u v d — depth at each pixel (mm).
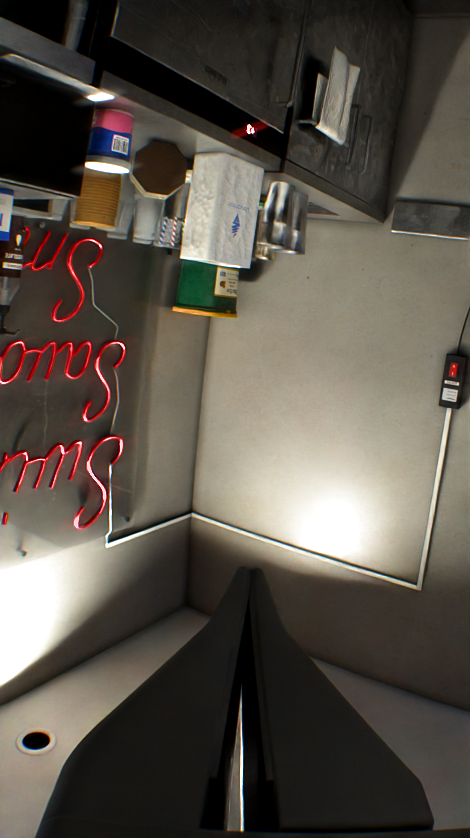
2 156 803
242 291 2381
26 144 837
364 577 2274
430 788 1718
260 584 132
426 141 2062
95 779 66
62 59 822
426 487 2156
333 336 2247
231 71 1212
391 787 76
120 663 2087
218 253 1373
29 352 1608
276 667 101
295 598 2396
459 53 1990
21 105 809
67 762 70
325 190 1697
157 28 989
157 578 2401
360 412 2229
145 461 2228
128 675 2027
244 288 2376
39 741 1580
